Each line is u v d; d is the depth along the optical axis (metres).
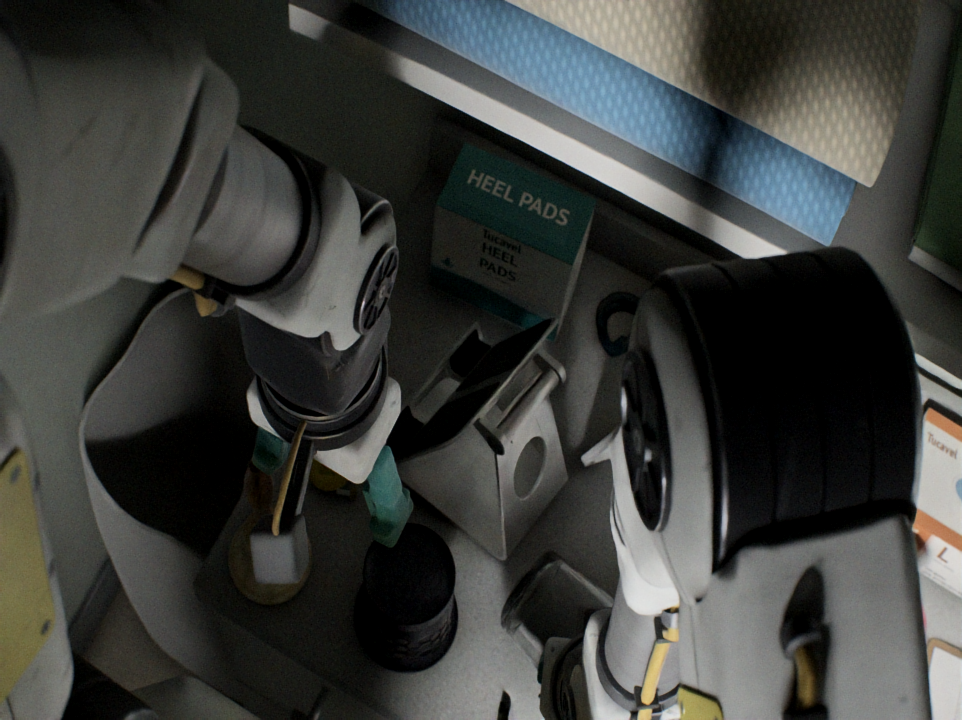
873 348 0.327
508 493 1.036
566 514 1.119
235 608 1.041
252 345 0.527
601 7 0.659
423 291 1.224
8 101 0.198
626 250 1.242
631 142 0.740
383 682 1.023
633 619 0.515
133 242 0.286
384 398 0.582
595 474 1.143
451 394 1.100
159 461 1.840
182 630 1.690
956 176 0.729
